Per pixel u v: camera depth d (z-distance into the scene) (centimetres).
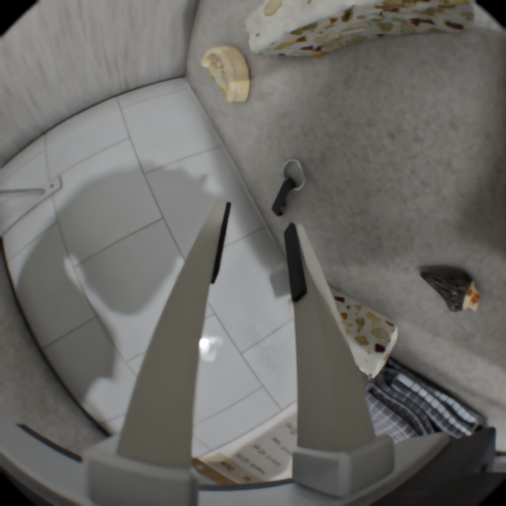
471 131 5.2
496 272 6.6
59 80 12.0
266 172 23.8
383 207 13.1
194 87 26.6
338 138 13.3
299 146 17.1
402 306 15.2
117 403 20.7
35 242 18.5
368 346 15.6
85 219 21.9
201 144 28.4
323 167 16.2
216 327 27.3
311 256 6.7
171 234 26.2
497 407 5.3
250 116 20.3
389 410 13.3
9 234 16.1
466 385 9.6
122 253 23.7
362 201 14.6
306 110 14.0
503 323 6.3
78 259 21.3
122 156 24.1
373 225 14.7
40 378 13.9
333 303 5.4
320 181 17.4
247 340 28.6
